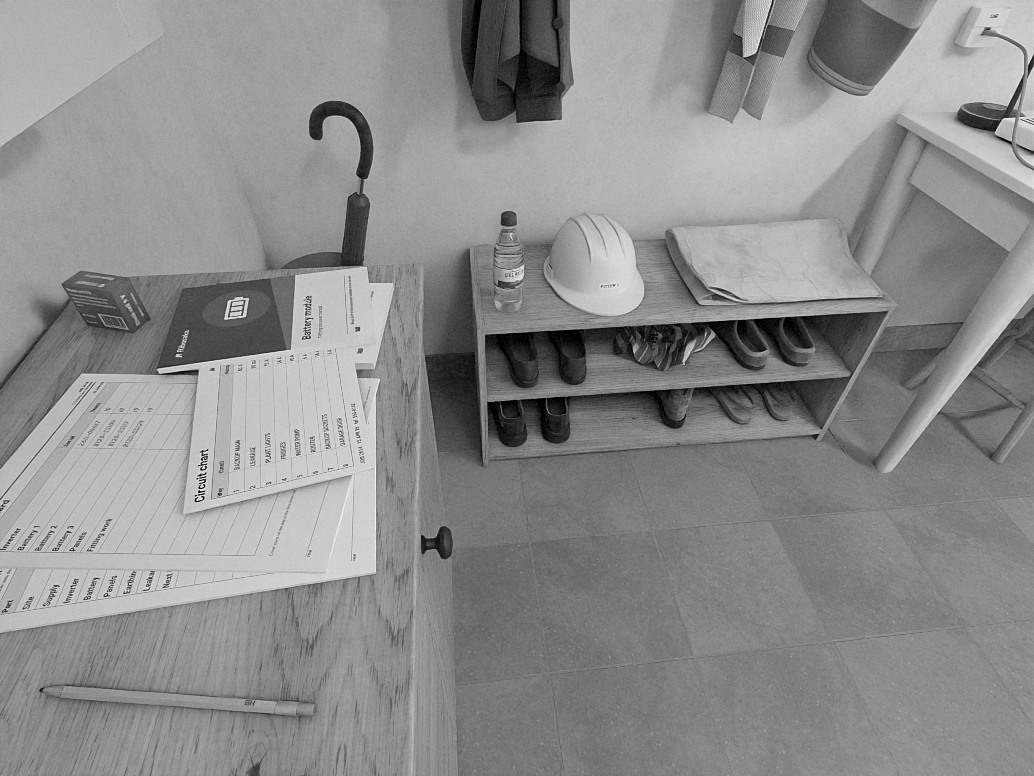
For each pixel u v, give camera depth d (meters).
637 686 1.119
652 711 1.087
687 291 1.307
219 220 1.153
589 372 1.411
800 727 1.070
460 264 1.497
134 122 0.866
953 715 1.089
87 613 0.394
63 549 0.426
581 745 1.044
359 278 0.680
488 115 1.195
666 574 1.293
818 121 1.342
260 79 1.153
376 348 0.597
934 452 1.570
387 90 1.193
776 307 1.266
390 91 1.195
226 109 1.184
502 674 1.132
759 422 1.581
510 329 1.204
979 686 1.128
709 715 1.083
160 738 0.342
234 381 0.554
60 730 0.344
